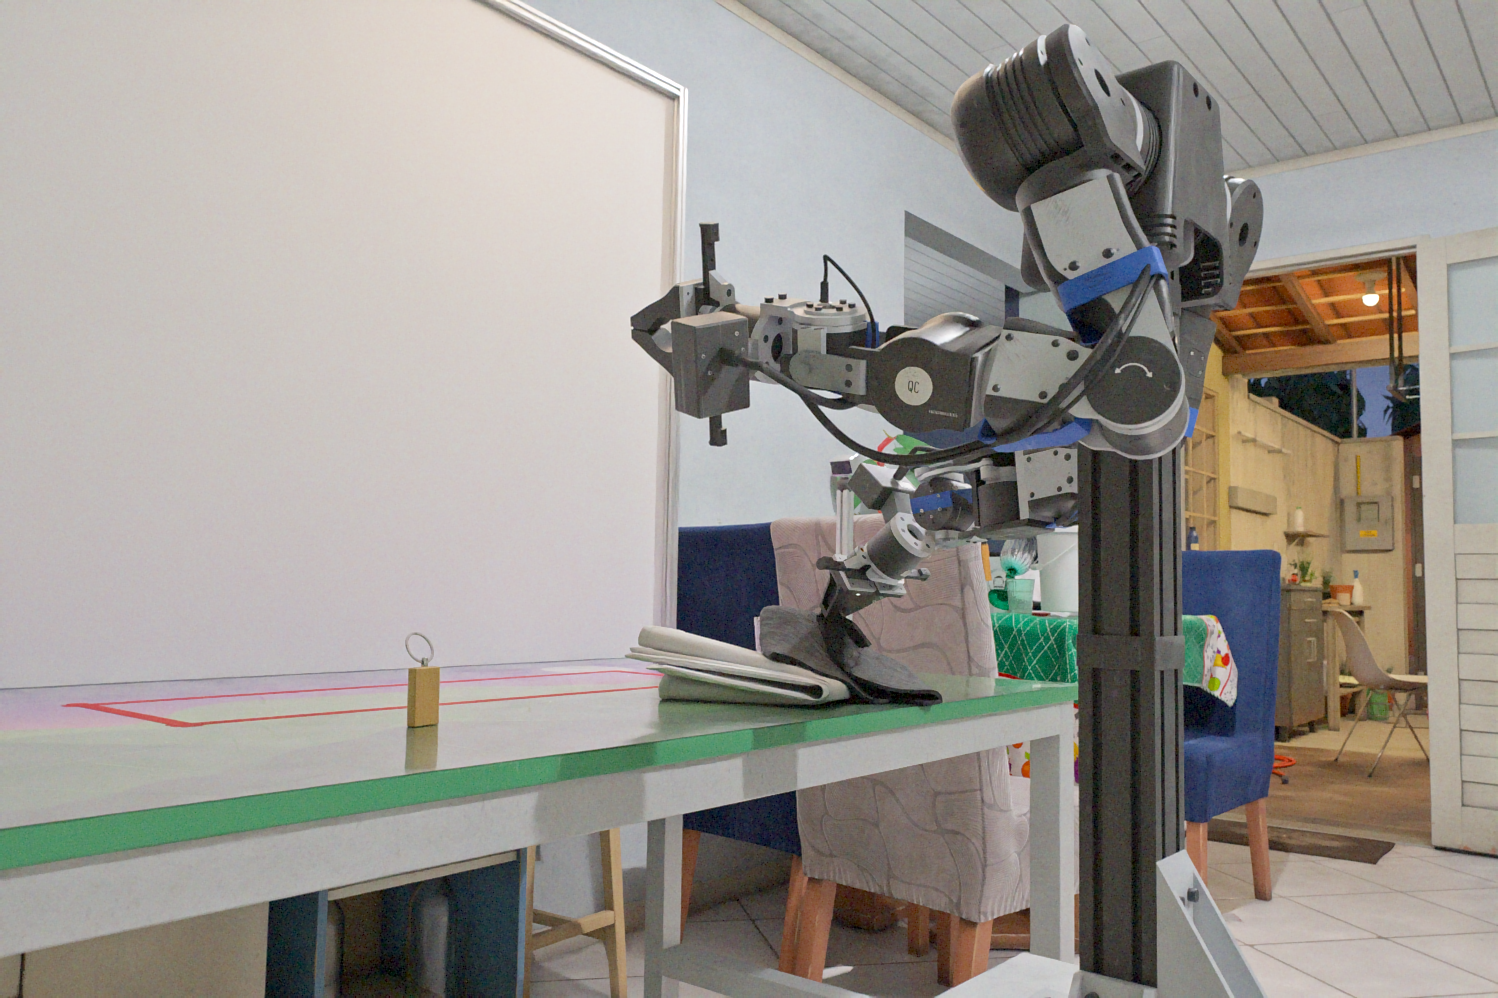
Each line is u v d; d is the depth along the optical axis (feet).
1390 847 12.672
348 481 5.175
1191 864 2.886
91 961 4.705
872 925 9.212
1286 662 21.865
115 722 3.188
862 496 4.135
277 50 4.974
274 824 2.175
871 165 12.367
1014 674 7.969
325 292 5.116
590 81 6.439
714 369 2.605
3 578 4.091
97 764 2.463
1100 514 2.939
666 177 6.909
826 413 11.549
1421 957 8.845
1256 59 11.594
